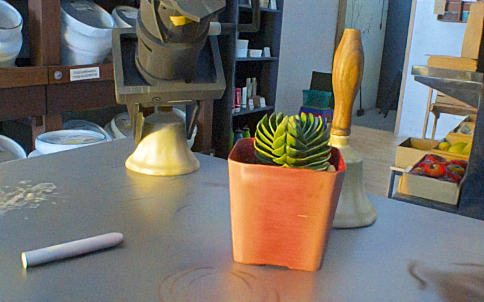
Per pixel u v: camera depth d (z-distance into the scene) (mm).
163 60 392
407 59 5294
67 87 1875
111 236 315
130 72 430
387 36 7444
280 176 283
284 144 294
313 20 5115
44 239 322
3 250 301
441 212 427
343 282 292
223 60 2934
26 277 271
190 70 423
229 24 403
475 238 372
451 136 2013
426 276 305
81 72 1899
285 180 283
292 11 4660
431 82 1237
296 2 4696
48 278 273
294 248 299
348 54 369
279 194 287
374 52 7211
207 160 550
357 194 389
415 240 362
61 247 293
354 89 378
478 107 1180
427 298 278
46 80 1767
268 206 291
